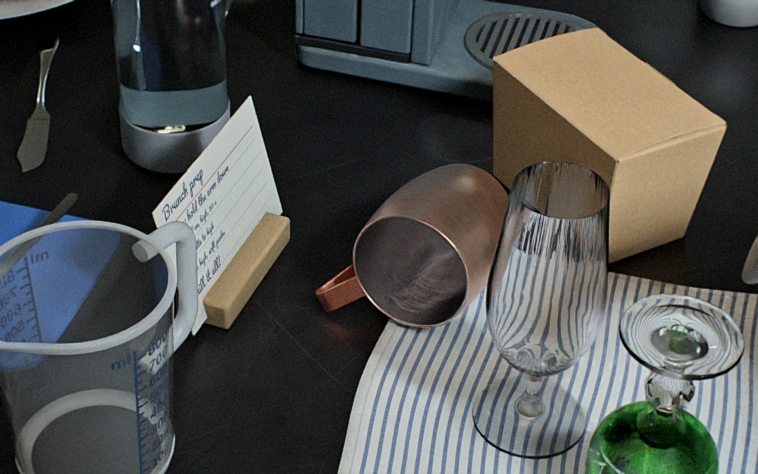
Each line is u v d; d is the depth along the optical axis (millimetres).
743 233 1089
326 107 1207
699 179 1043
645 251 1068
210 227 982
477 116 1204
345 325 993
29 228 1059
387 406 930
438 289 1019
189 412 923
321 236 1070
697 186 1047
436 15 1198
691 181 1039
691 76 1265
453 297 1006
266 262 1025
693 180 1039
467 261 939
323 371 956
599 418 929
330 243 1064
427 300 1008
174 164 1114
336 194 1112
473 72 1209
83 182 1113
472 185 982
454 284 1021
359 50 1222
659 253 1067
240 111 1013
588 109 1019
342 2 1198
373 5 1191
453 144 1170
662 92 1040
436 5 1189
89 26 1299
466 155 1158
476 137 1179
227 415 922
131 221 1077
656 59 1285
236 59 1263
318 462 892
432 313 992
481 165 1148
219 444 902
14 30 1290
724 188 1134
